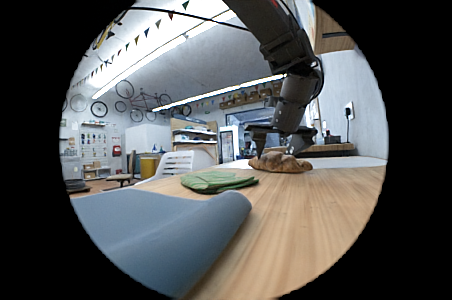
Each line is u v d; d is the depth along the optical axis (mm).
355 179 198
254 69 4677
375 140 424
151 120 7177
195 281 51
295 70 272
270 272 60
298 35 210
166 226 73
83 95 4407
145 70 4244
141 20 2397
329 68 932
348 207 114
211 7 2328
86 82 4284
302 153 747
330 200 137
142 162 3005
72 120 4193
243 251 78
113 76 4296
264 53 238
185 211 119
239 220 100
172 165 1722
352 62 525
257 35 215
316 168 330
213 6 2308
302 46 217
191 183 208
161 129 4017
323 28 390
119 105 5833
